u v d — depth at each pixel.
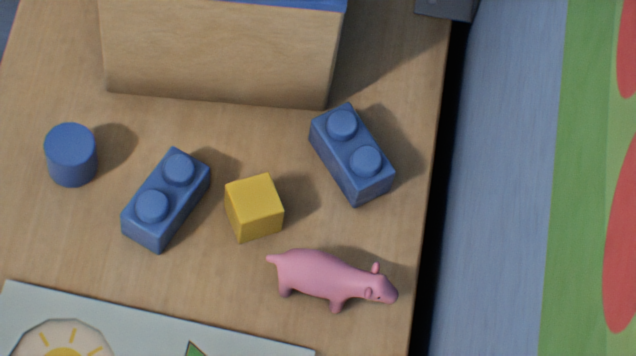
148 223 0.922
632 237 0.428
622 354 0.415
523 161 0.685
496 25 0.902
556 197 0.570
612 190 0.468
